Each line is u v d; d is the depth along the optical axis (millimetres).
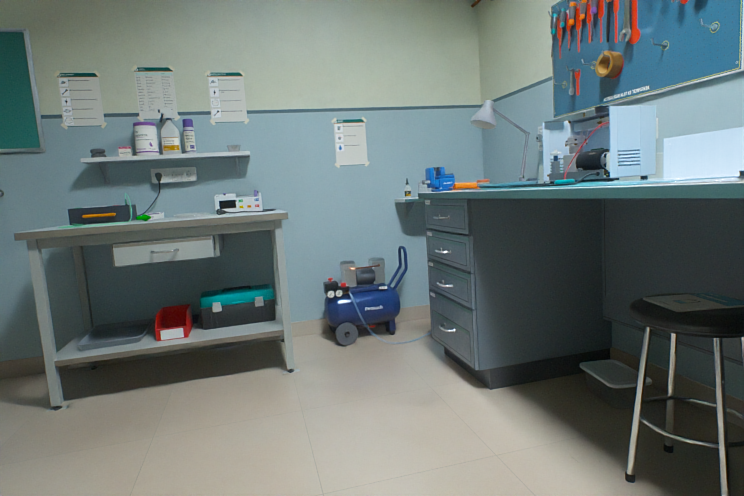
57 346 2773
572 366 2225
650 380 1859
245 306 2592
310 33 2968
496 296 2088
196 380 2479
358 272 2932
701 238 1714
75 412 2193
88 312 2725
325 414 2000
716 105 1677
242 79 2891
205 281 2946
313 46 2980
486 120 2378
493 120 2391
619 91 2072
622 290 2104
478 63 3265
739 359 1621
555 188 1388
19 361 2726
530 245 2108
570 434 1718
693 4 1709
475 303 2069
